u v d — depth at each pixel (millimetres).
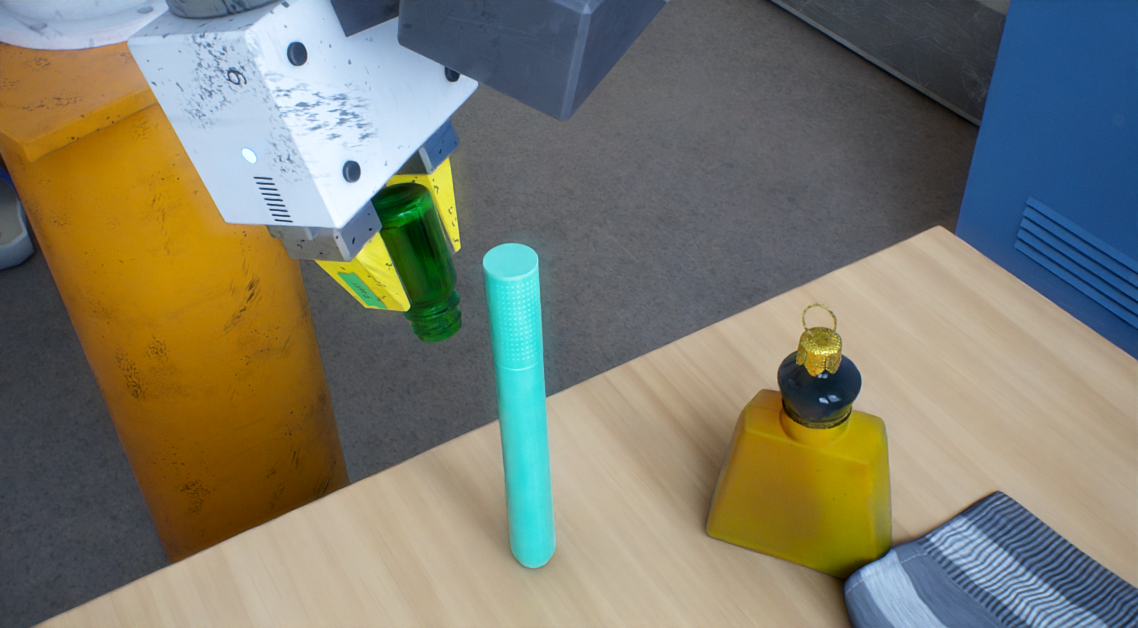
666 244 1755
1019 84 1370
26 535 1386
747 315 494
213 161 335
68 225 727
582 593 394
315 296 1688
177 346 787
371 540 413
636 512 418
